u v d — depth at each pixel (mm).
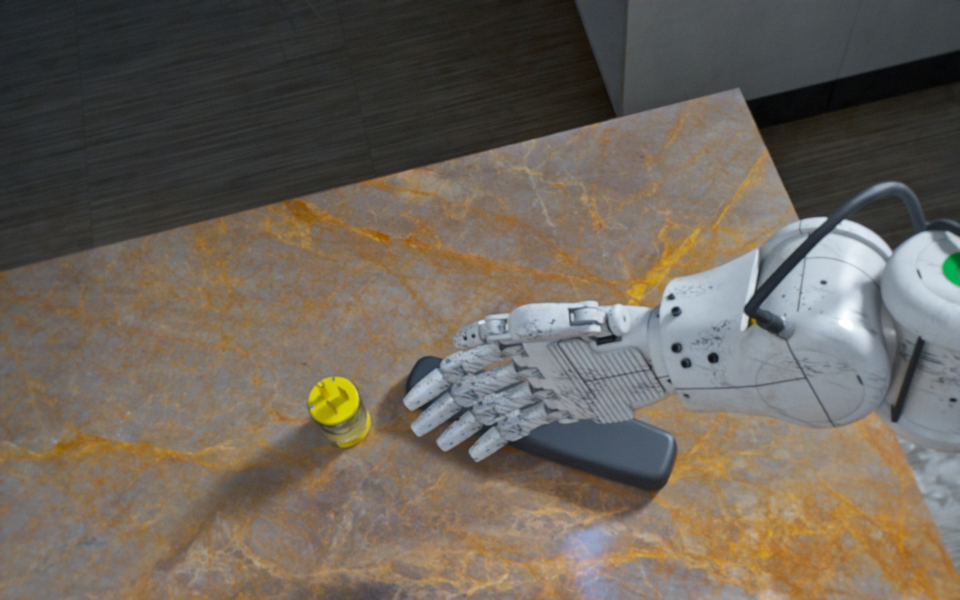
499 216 907
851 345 554
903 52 1668
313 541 794
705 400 617
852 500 777
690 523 778
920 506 771
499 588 768
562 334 628
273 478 818
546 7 1917
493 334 638
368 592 774
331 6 1957
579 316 631
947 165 1707
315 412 787
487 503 796
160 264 912
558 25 1897
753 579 757
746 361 582
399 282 886
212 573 789
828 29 1578
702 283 634
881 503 774
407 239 904
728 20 1510
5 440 850
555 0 1923
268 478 818
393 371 851
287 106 1862
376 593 773
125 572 794
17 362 880
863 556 758
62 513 819
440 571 777
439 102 1841
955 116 1747
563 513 789
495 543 783
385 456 819
